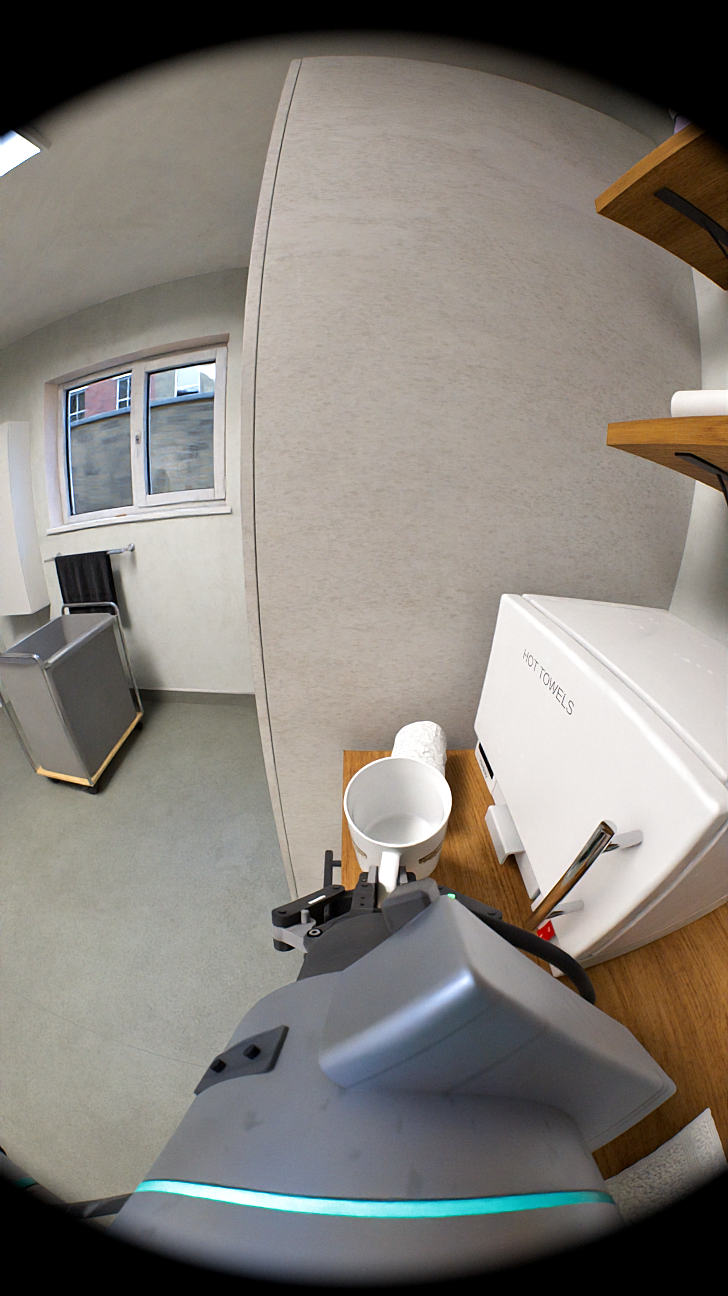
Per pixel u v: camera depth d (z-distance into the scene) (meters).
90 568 1.625
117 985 0.698
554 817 0.277
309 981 0.076
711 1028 0.123
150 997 0.698
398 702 0.561
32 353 1.092
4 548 1.462
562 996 0.053
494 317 0.312
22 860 0.989
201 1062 0.549
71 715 1.266
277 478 0.411
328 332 0.327
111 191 0.332
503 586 0.480
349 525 0.441
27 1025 0.434
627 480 0.403
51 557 1.639
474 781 0.505
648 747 0.177
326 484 0.417
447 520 0.439
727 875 0.174
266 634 0.505
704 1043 0.112
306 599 0.484
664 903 0.166
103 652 1.519
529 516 0.435
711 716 0.186
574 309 0.292
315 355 0.341
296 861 0.759
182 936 0.923
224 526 1.708
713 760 0.147
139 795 1.470
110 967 0.746
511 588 0.481
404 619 0.500
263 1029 0.058
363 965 0.065
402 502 0.429
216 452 1.621
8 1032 0.374
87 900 0.944
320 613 0.493
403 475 0.413
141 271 0.894
